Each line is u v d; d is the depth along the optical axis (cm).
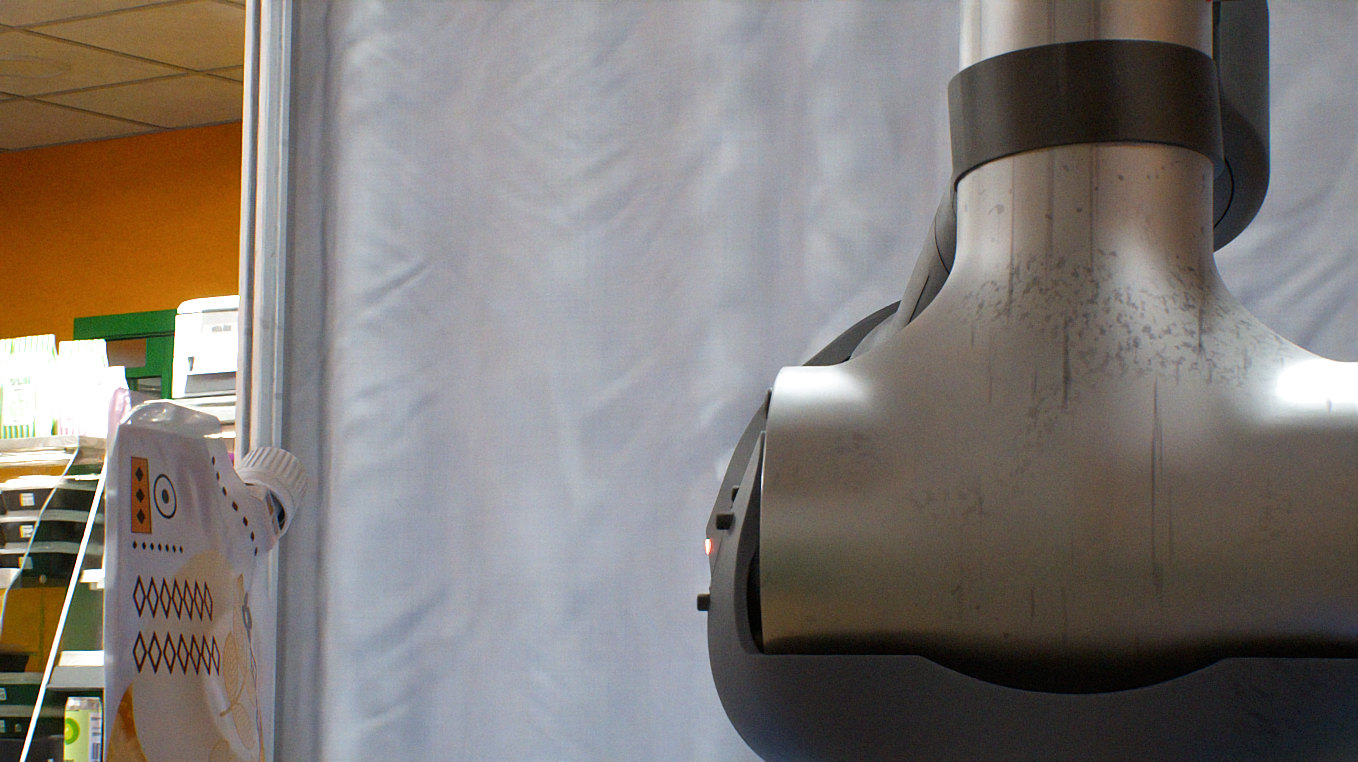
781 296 182.4
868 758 57.7
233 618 86.9
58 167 928.7
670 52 187.0
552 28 191.4
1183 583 56.4
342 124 199.6
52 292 925.6
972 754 56.8
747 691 58.4
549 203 190.2
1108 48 59.2
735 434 182.2
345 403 197.1
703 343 183.2
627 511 187.0
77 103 869.7
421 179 198.0
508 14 193.3
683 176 185.3
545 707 186.9
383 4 199.6
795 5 182.6
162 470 84.7
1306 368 58.2
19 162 937.9
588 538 187.5
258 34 201.2
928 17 177.6
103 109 877.5
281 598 201.0
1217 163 60.6
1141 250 58.7
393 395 197.0
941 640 57.4
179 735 83.6
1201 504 56.4
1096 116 59.0
